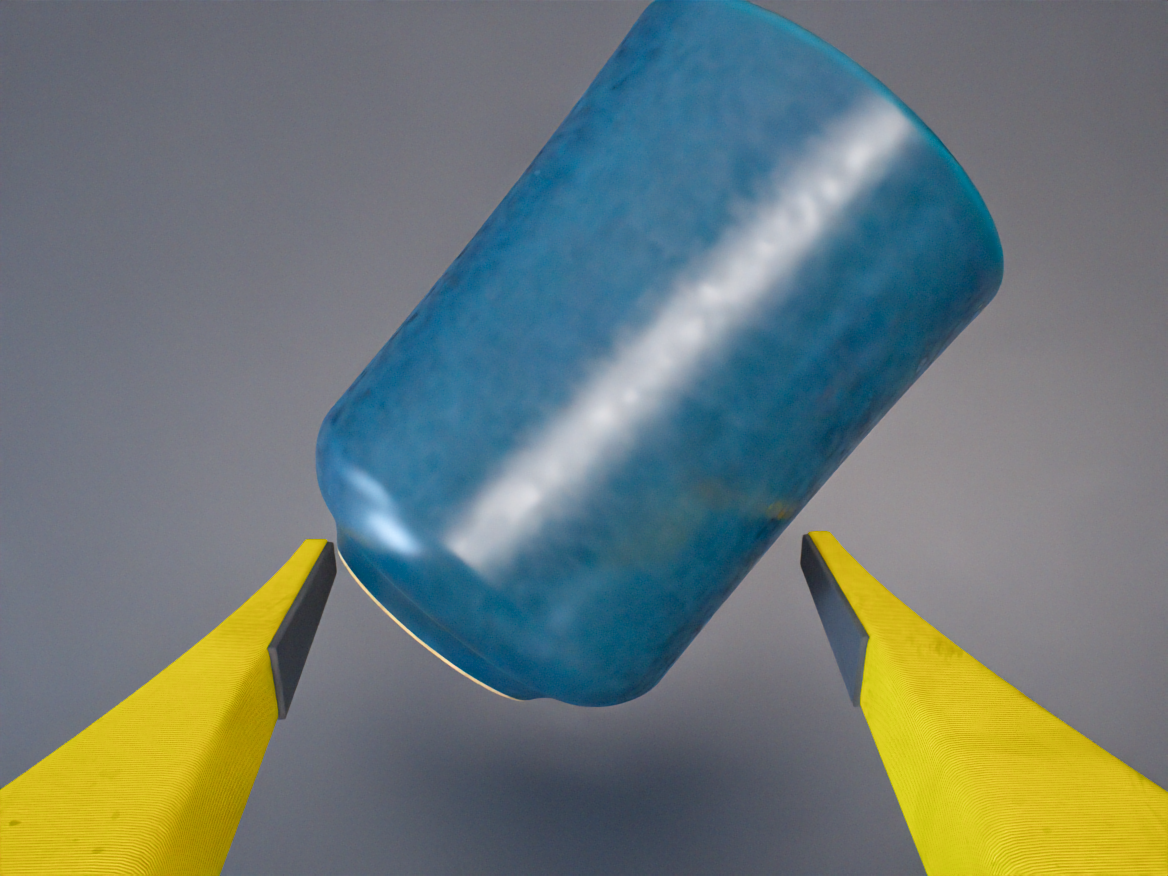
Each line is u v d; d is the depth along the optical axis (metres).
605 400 0.137
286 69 0.219
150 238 0.216
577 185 0.146
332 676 0.207
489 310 0.144
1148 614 0.207
